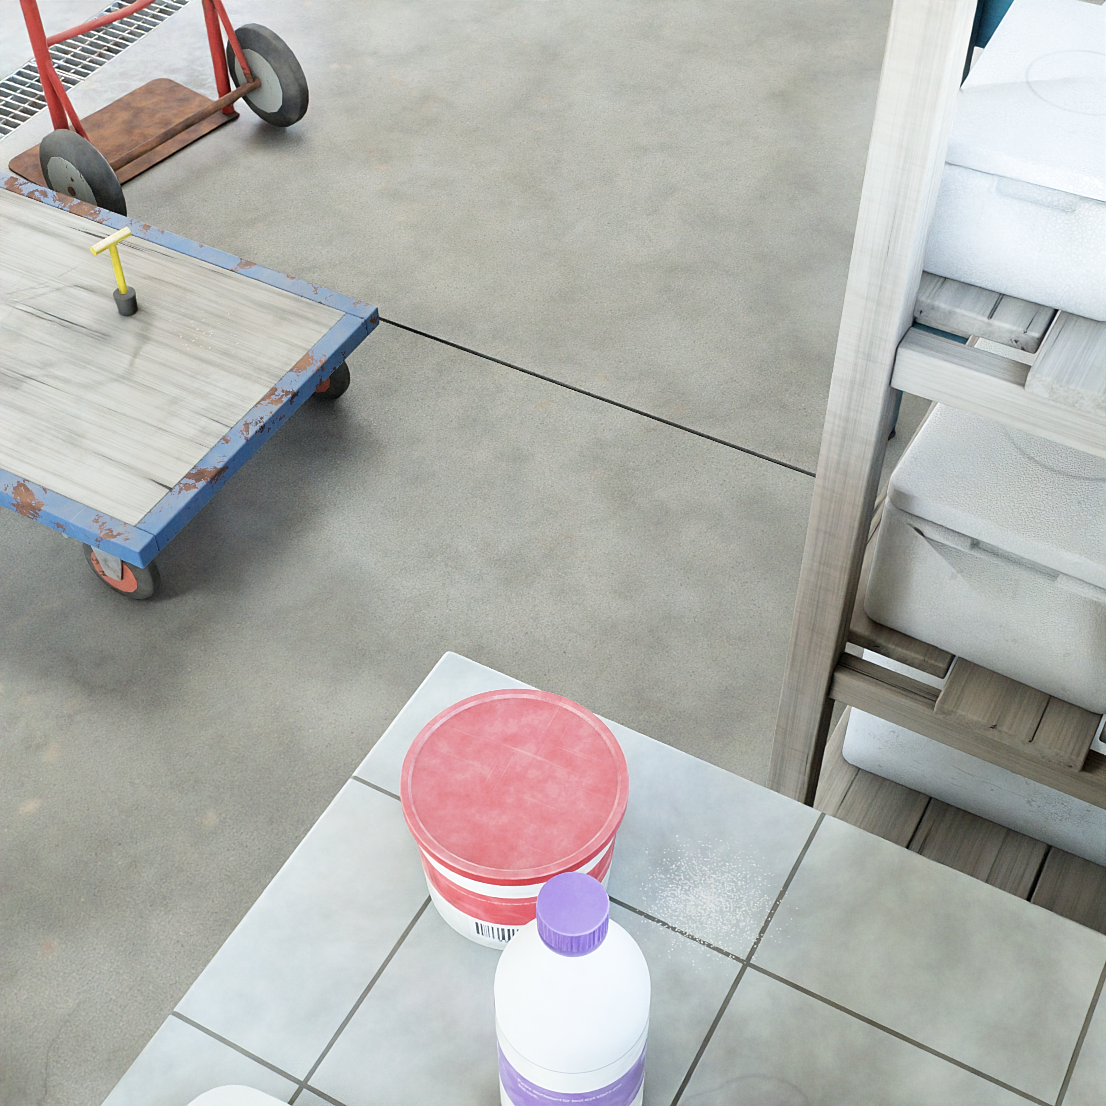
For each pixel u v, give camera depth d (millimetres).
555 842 956
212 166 3035
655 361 2654
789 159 3042
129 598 2311
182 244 2568
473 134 3104
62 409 2308
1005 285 1234
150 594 2271
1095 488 1411
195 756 2125
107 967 1919
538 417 2564
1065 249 1189
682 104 3171
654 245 2865
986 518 1387
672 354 2665
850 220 2912
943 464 1432
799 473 2476
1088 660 1426
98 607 2300
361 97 3193
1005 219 1195
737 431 2540
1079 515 1389
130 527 2150
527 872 941
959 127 1184
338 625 2275
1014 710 1473
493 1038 984
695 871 1062
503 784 984
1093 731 1457
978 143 1170
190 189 2986
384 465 2492
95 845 2033
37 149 3066
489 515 2419
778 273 2809
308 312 2453
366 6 3432
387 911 1043
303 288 2491
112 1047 1851
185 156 3058
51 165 2809
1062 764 1450
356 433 2541
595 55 3295
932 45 1046
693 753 2124
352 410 2577
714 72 3249
